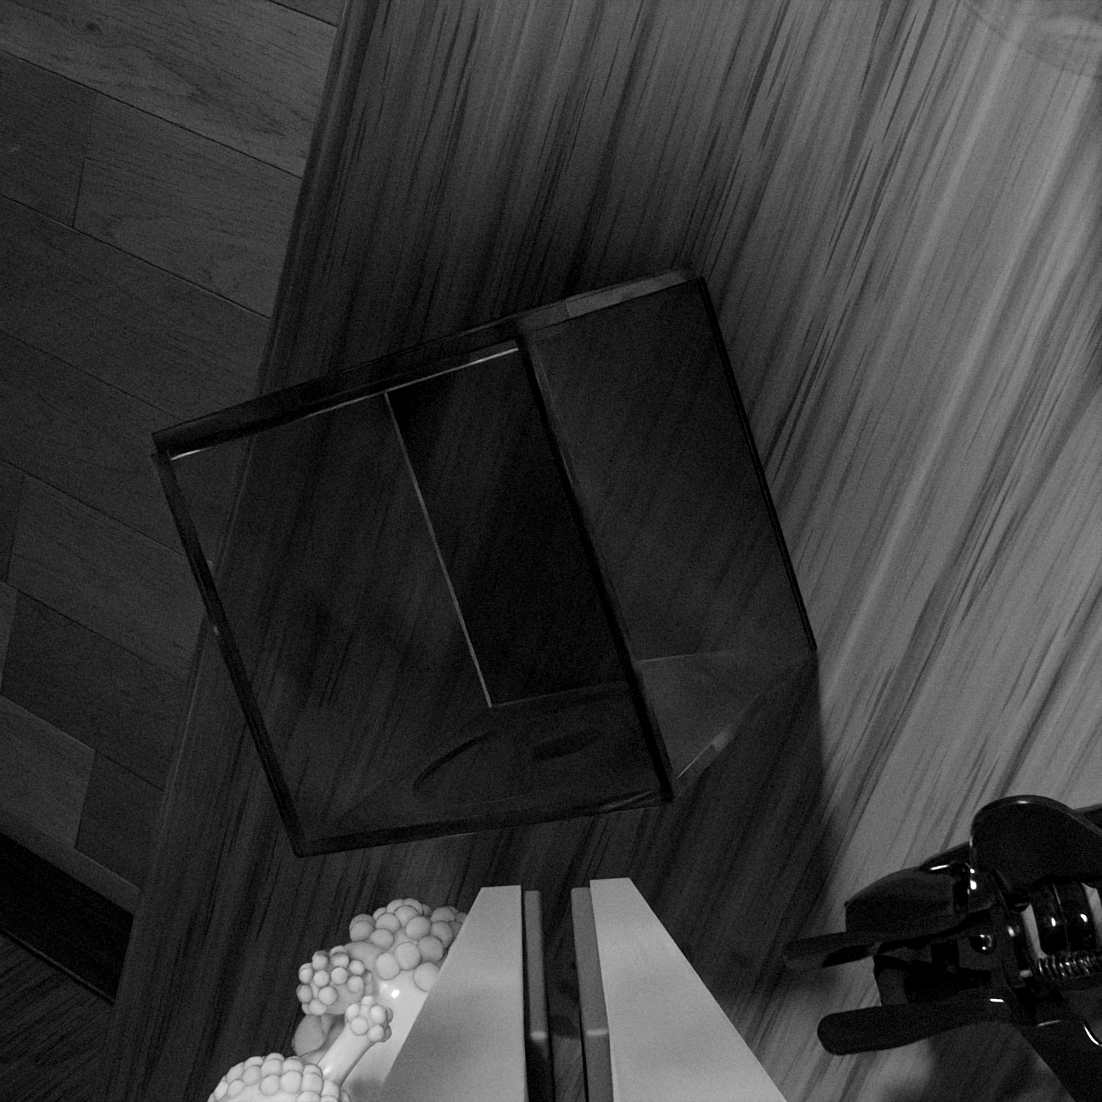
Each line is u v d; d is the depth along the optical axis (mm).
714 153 297
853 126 285
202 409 1439
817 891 329
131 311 1444
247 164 1348
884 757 315
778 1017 342
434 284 330
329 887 387
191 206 1384
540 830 356
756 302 301
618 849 348
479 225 322
